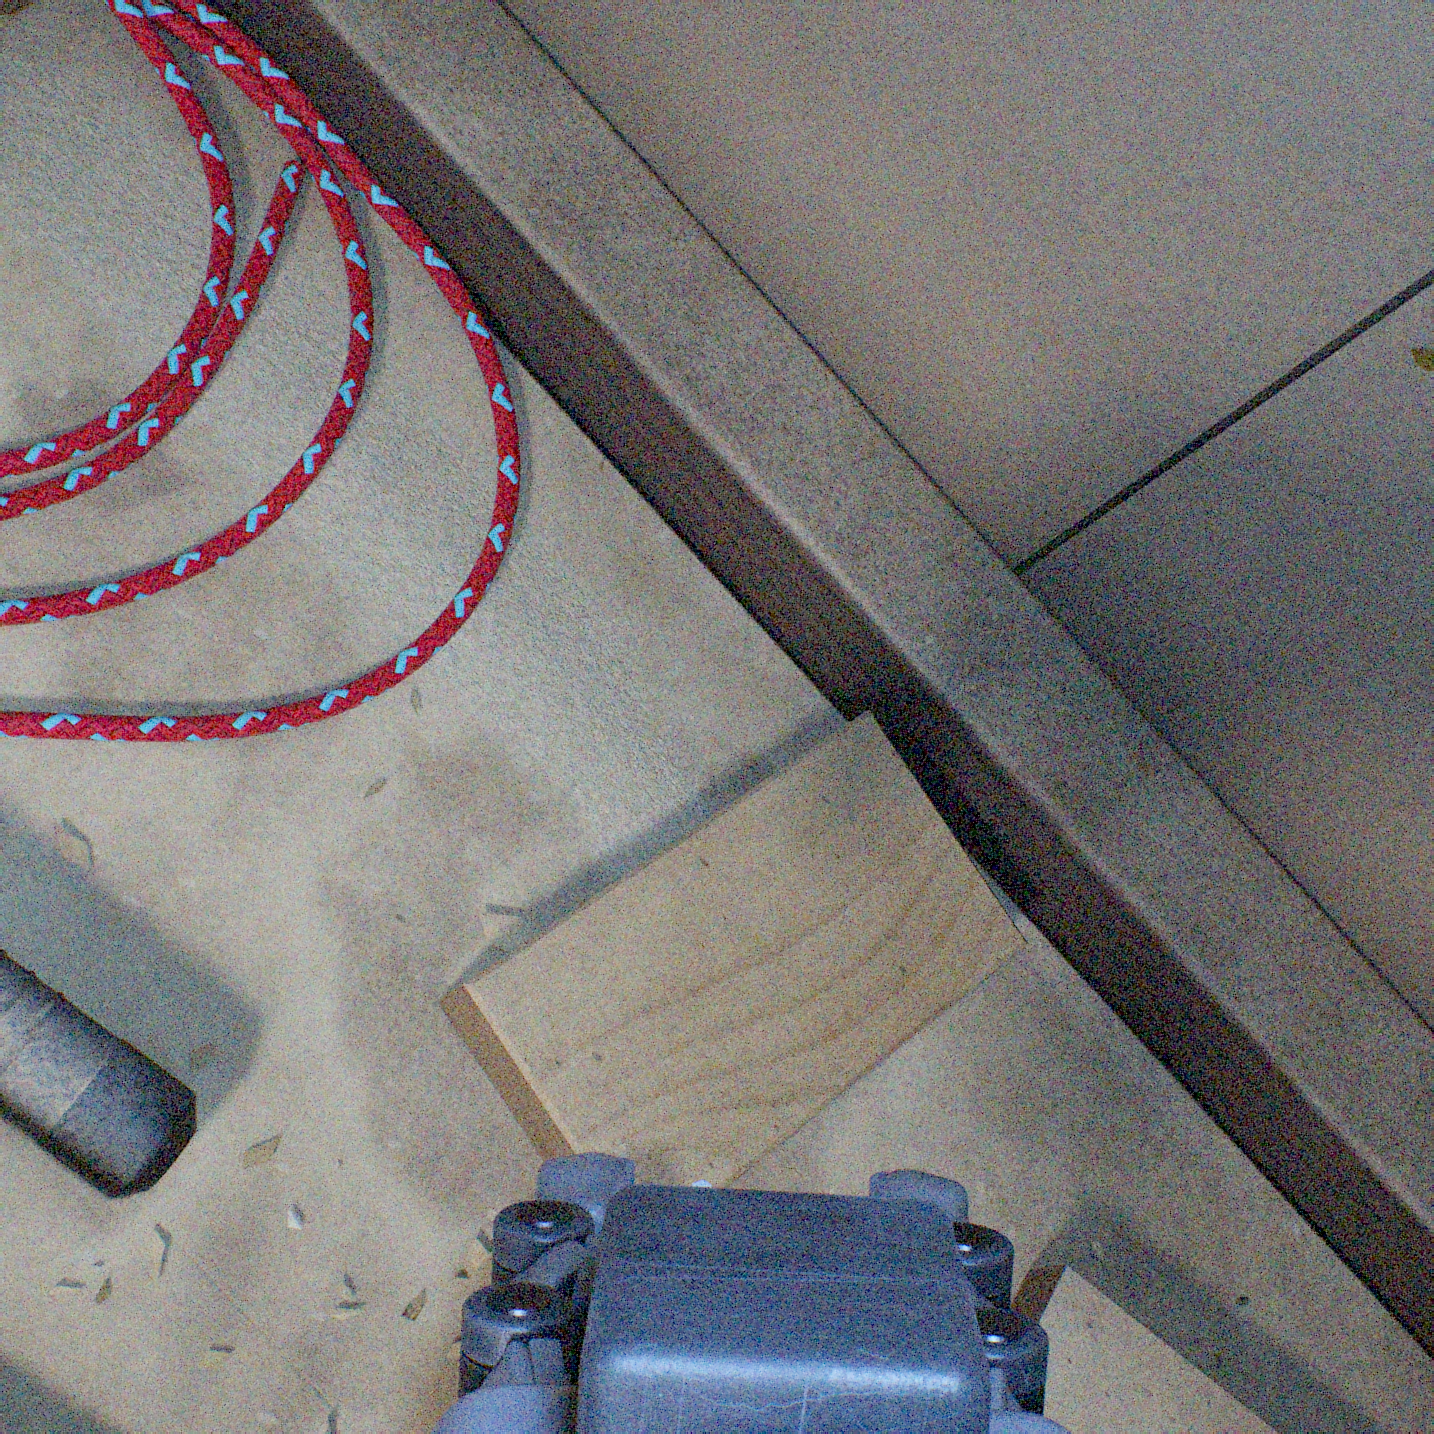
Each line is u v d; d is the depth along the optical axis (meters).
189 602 0.416
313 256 0.452
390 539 0.434
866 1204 0.191
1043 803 0.447
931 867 0.442
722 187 0.450
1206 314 0.387
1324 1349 0.466
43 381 0.419
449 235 0.457
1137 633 0.452
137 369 0.428
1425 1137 0.458
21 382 0.417
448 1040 0.409
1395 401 0.372
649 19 0.433
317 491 0.432
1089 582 0.452
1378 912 0.458
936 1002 0.432
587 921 0.407
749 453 0.444
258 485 0.428
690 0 0.422
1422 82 0.332
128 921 0.392
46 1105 0.357
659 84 0.443
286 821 0.410
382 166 0.457
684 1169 0.399
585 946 0.405
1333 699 0.427
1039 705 0.454
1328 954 0.464
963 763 0.456
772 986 0.418
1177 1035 0.467
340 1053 0.399
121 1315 0.370
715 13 0.420
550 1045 0.396
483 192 0.440
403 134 0.445
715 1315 0.166
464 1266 0.396
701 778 0.448
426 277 0.462
